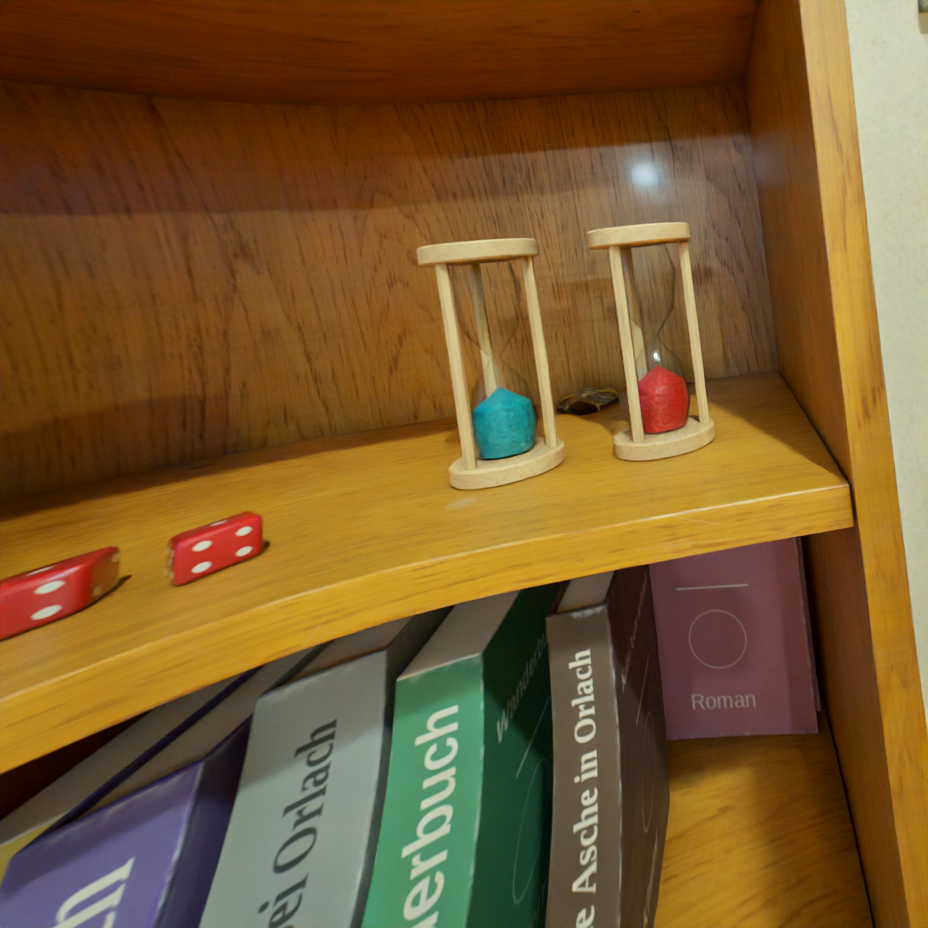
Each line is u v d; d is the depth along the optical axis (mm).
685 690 462
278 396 485
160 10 350
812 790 413
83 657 234
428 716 284
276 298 483
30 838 280
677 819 411
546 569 241
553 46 396
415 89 456
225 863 280
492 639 297
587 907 288
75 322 473
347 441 460
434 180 492
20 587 264
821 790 413
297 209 482
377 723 282
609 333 513
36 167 469
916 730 259
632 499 268
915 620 595
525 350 505
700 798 420
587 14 354
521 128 498
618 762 288
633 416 320
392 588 235
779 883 372
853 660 312
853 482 252
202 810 274
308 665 293
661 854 388
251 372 483
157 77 438
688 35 401
